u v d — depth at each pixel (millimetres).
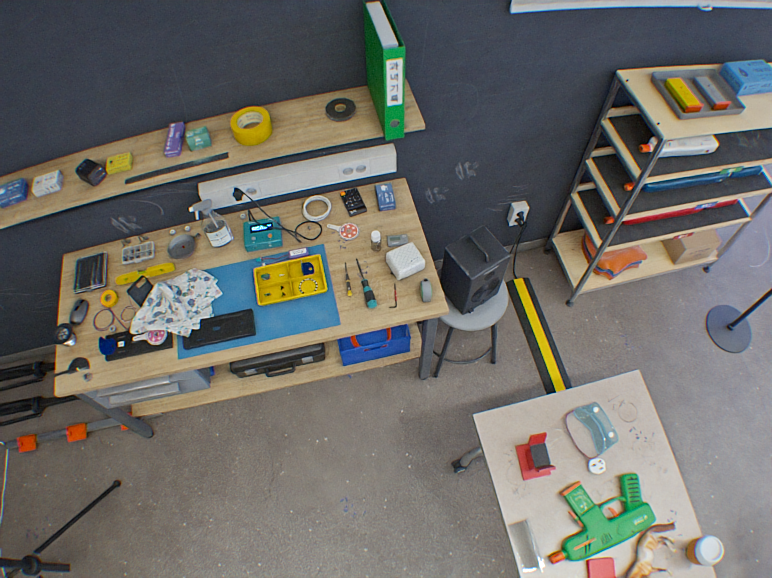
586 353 2488
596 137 2003
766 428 2262
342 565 2073
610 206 2004
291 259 1864
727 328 2506
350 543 2115
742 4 1504
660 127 1581
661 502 1483
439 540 2113
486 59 1614
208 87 1469
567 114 1920
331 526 2150
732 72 1643
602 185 2048
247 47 1385
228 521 2161
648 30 1605
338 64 1515
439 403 2395
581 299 2626
